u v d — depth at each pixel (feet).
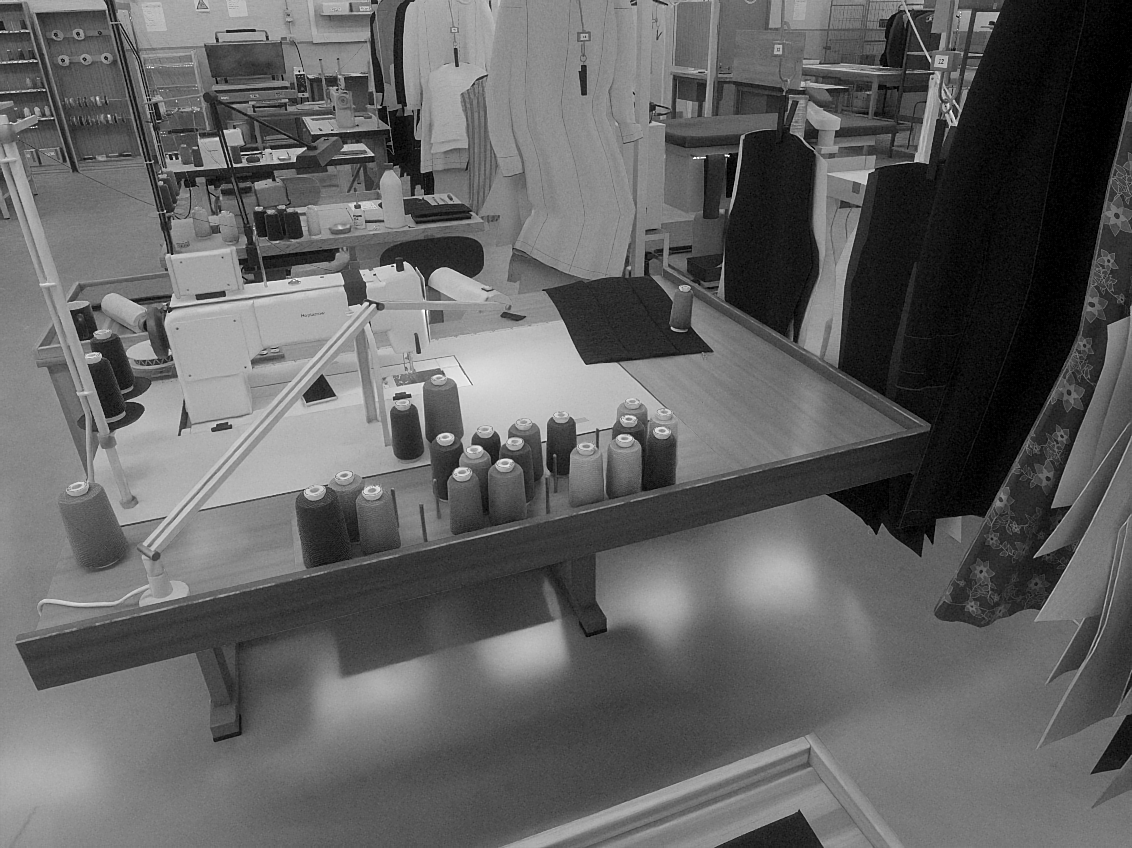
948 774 5.548
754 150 6.449
